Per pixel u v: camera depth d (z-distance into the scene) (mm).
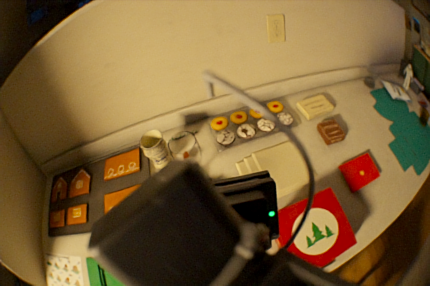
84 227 590
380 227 431
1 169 410
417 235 760
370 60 855
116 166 742
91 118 716
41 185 753
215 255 70
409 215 939
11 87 424
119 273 55
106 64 593
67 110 648
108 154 808
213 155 722
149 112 786
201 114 827
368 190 525
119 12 481
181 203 66
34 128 621
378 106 742
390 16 609
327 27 681
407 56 2547
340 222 433
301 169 630
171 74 701
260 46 705
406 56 2590
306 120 758
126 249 57
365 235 436
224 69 743
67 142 746
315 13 627
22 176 593
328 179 588
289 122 733
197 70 718
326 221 446
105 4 439
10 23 274
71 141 751
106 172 730
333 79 864
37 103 558
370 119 707
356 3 580
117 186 691
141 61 632
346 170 577
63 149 762
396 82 850
